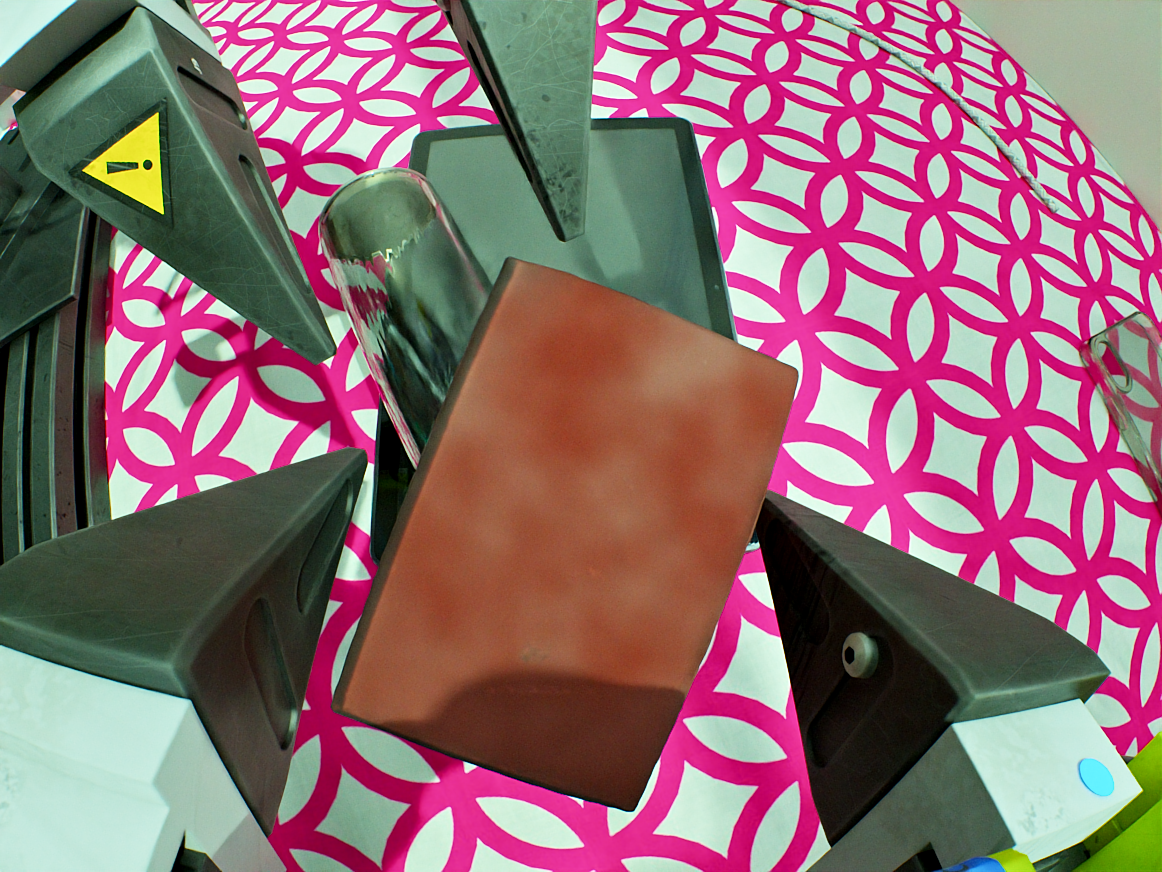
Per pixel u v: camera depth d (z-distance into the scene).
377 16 0.350
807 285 0.264
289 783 0.191
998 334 0.257
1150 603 0.207
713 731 0.199
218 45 0.352
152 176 0.064
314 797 0.189
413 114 0.308
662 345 0.083
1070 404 0.243
